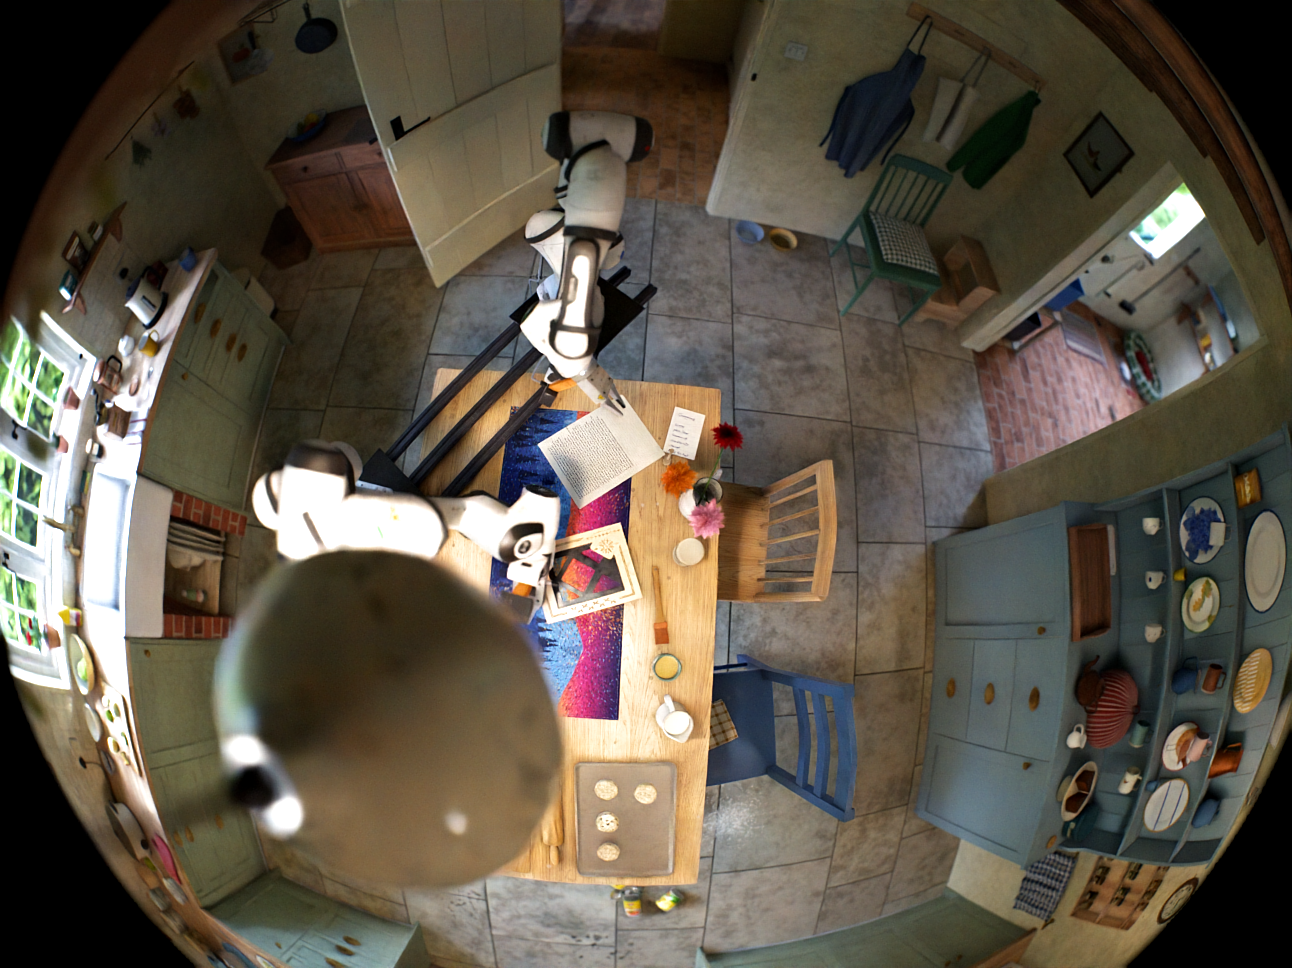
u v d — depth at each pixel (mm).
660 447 1377
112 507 1039
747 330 2410
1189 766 573
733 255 2536
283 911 932
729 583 1616
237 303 1531
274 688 186
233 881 871
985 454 2431
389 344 2161
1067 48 834
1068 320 2945
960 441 2425
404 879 187
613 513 1312
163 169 944
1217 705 561
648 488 1342
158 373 1068
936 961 1009
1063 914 765
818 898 1676
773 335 2423
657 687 1206
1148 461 1222
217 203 1523
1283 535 394
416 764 205
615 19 3340
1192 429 964
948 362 2561
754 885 1685
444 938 1382
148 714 845
